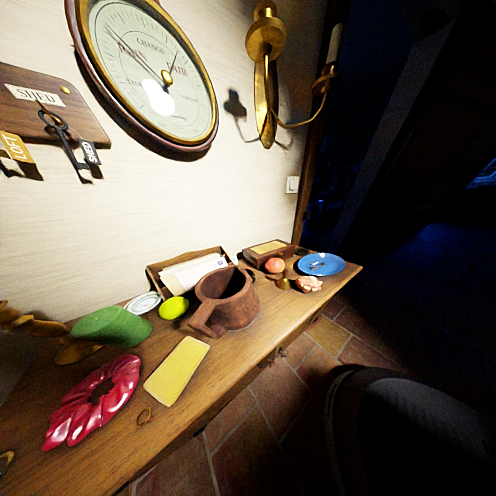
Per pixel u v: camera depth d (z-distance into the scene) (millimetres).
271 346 254
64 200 245
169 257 423
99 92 208
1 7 148
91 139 218
